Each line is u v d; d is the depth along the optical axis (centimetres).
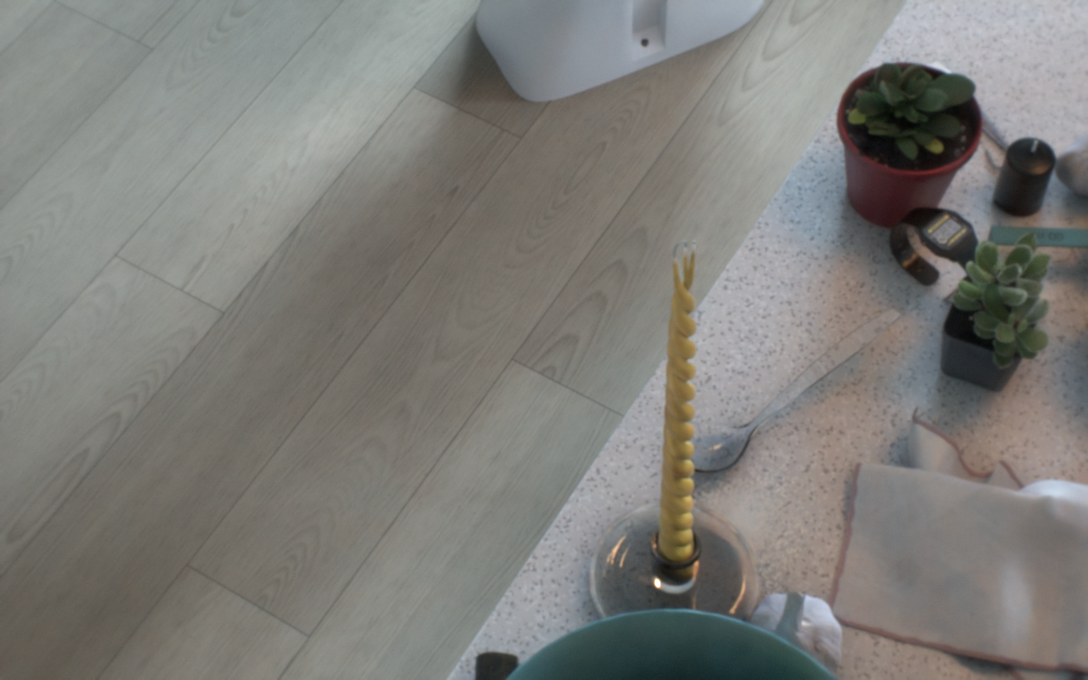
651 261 244.9
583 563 120.8
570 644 108.0
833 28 266.4
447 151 255.8
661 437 125.8
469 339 238.9
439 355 237.7
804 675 107.2
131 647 216.7
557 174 253.2
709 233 247.2
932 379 127.8
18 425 233.4
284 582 220.7
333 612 218.5
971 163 137.9
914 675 116.1
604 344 238.0
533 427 231.5
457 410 233.1
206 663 215.4
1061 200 135.9
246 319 241.4
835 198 136.5
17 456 231.0
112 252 247.7
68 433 232.6
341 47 266.6
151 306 242.8
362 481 227.9
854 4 268.8
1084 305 130.9
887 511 120.5
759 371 128.5
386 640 216.4
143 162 255.9
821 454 124.8
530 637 118.1
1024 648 115.9
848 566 120.1
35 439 232.3
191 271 245.7
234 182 253.7
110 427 232.9
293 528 224.6
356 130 258.2
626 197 250.8
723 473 124.2
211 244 248.1
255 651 216.0
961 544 117.4
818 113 258.0
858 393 127.4
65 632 217.9
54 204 252.3
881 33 265.6
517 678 106.6
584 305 241.4
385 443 230.8
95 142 258.0
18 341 240.3
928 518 118.5
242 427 232.5
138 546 223.8
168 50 267.0
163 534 224.6
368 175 253.9
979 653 115.5
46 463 230.3
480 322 240.3
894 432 125.6
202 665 215.2
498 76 263.0
